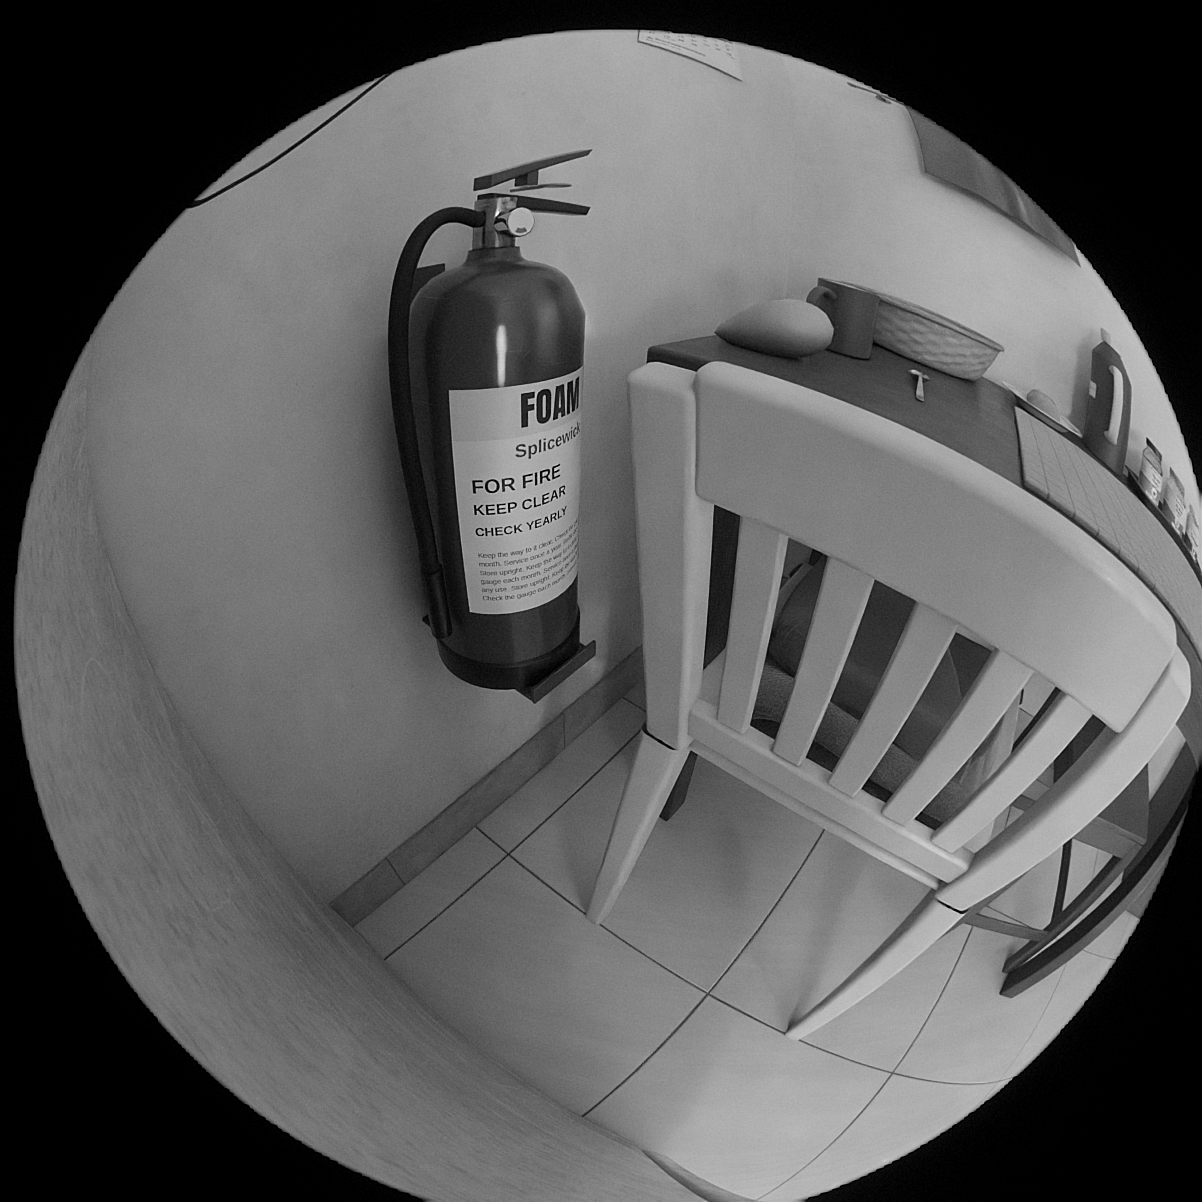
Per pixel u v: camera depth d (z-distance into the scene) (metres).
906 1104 0.445
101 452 0.216
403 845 0.771
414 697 0.669
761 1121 0.500
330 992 0.177
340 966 0.268
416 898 0.798
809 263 0.868
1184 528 0.454
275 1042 0.068
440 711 0.723
